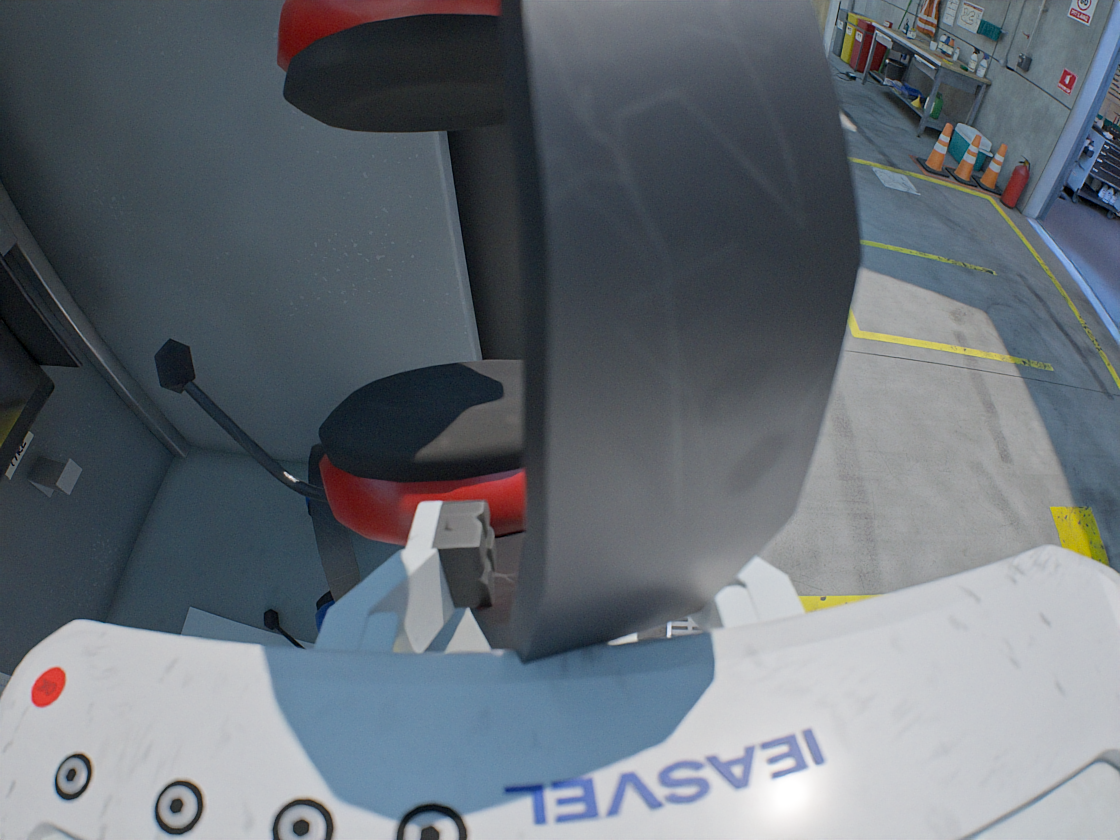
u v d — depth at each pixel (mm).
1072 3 1935
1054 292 2560
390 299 386
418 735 52
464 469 140
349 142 278
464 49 108
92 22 184
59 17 173
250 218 326
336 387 485
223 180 298
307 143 278
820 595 1483
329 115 128
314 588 529
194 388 191
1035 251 2869
